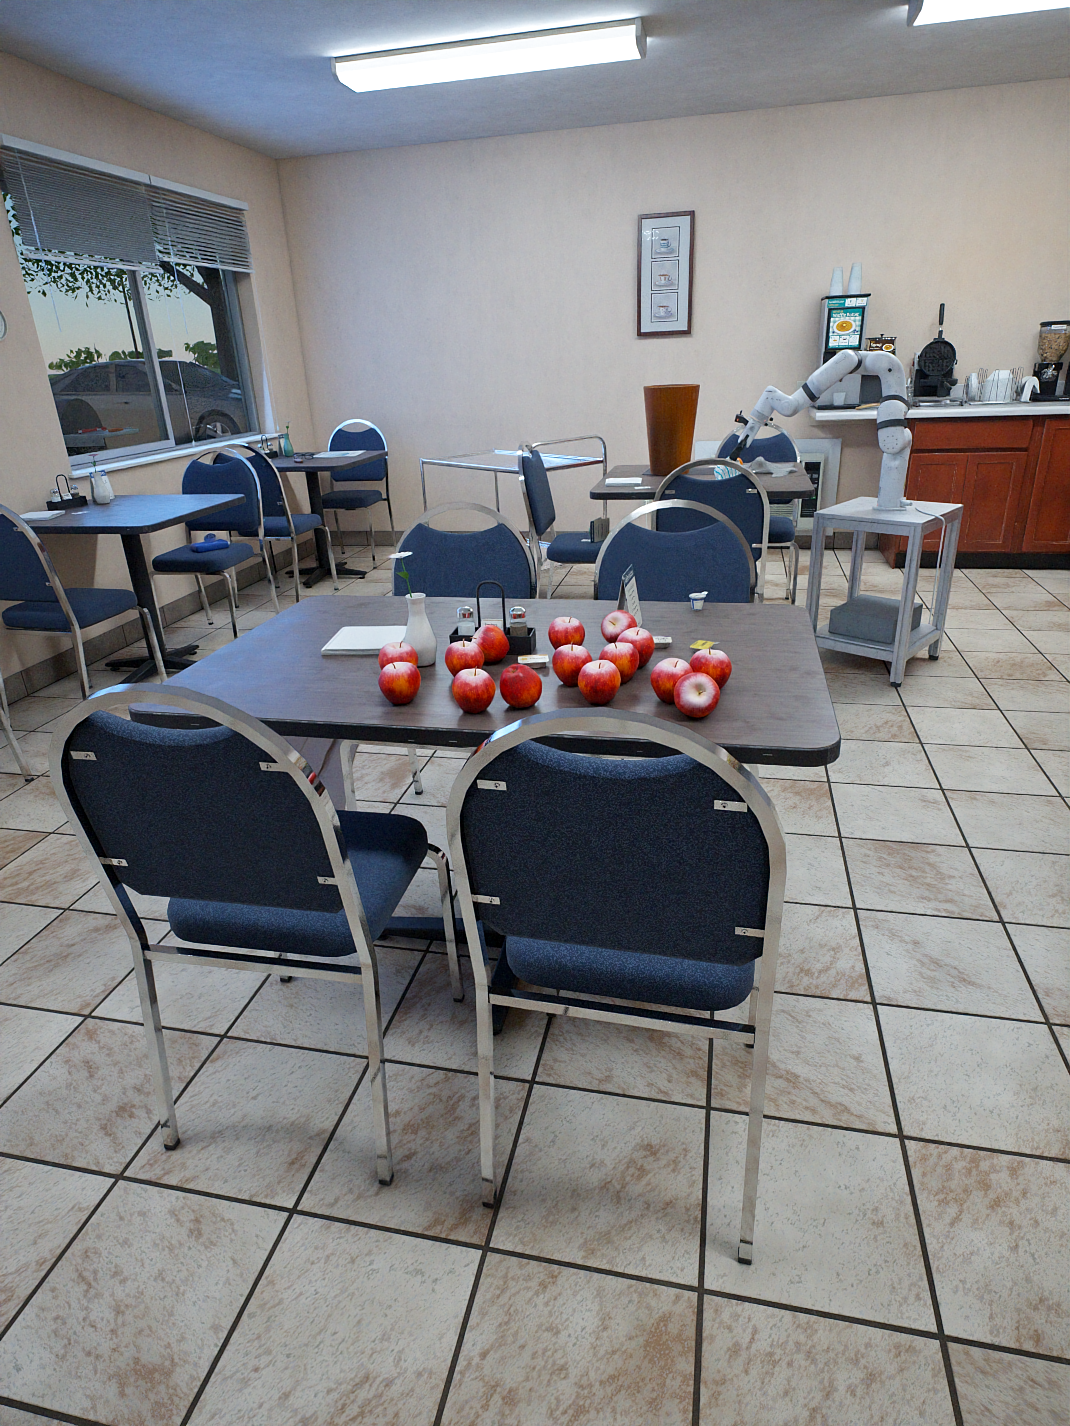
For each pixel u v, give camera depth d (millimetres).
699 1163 1447
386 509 6199
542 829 1075
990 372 5027
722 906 1075
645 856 1058
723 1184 1409
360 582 5316
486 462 4607
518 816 1072
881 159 4737
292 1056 1709
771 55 3881
